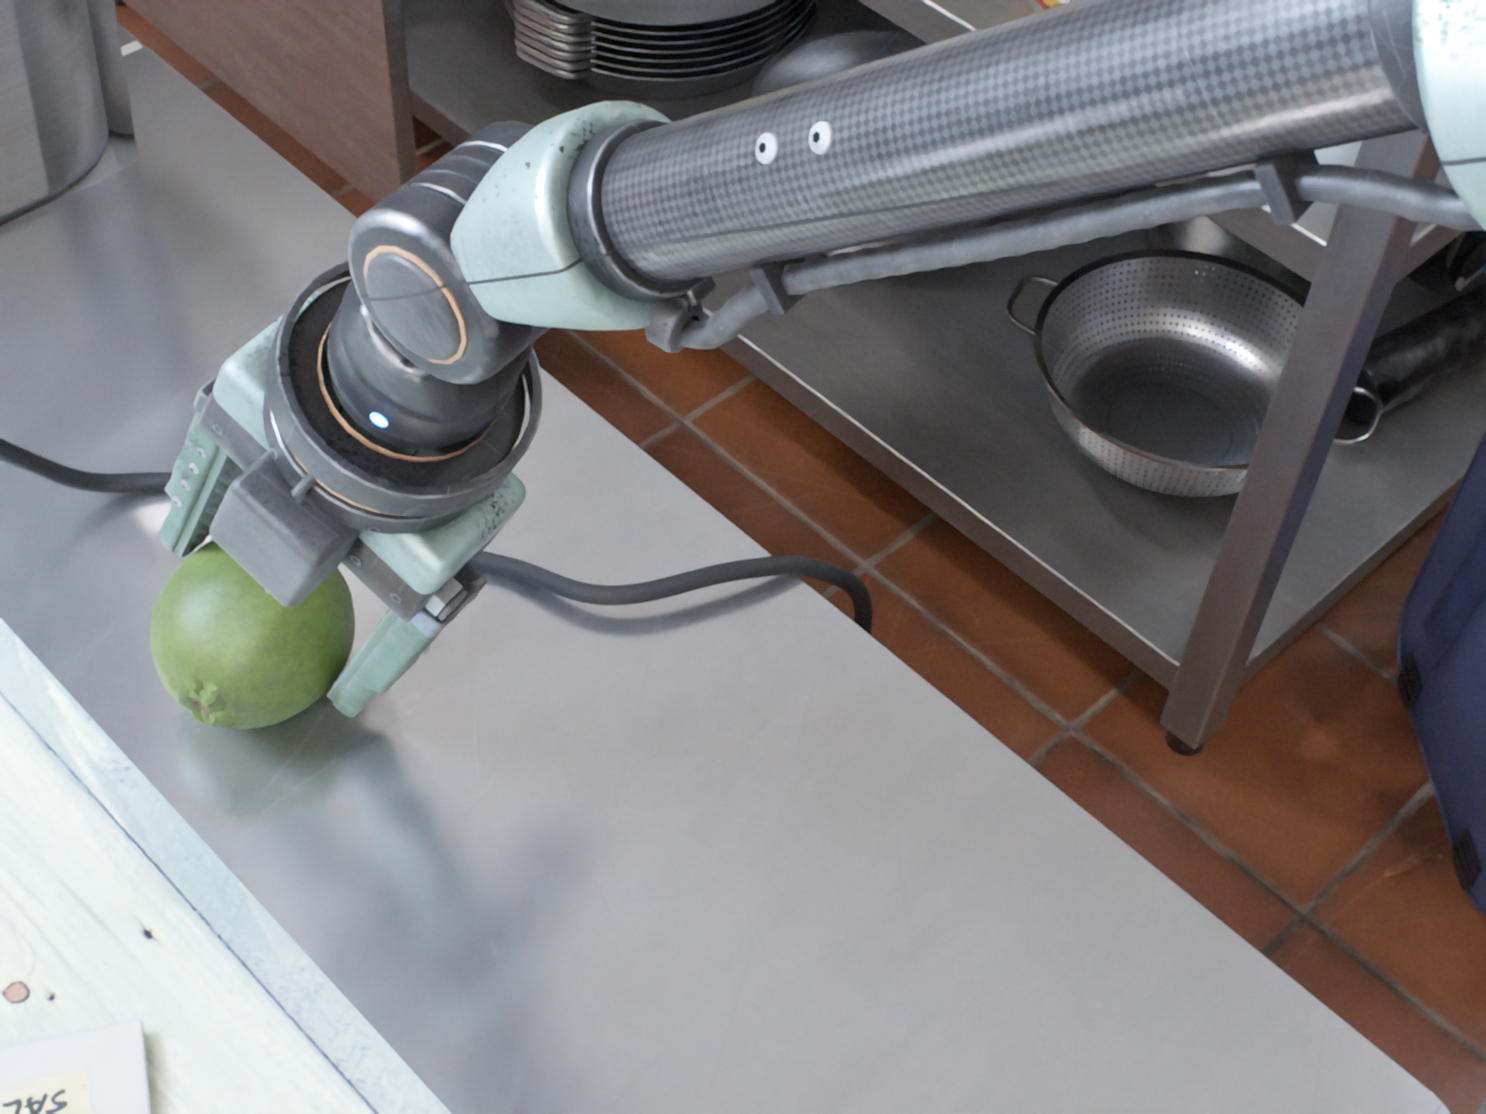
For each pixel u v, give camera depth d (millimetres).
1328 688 1762
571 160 407
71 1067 583
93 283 810
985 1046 610
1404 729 1737
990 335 1888
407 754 669
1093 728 1721
